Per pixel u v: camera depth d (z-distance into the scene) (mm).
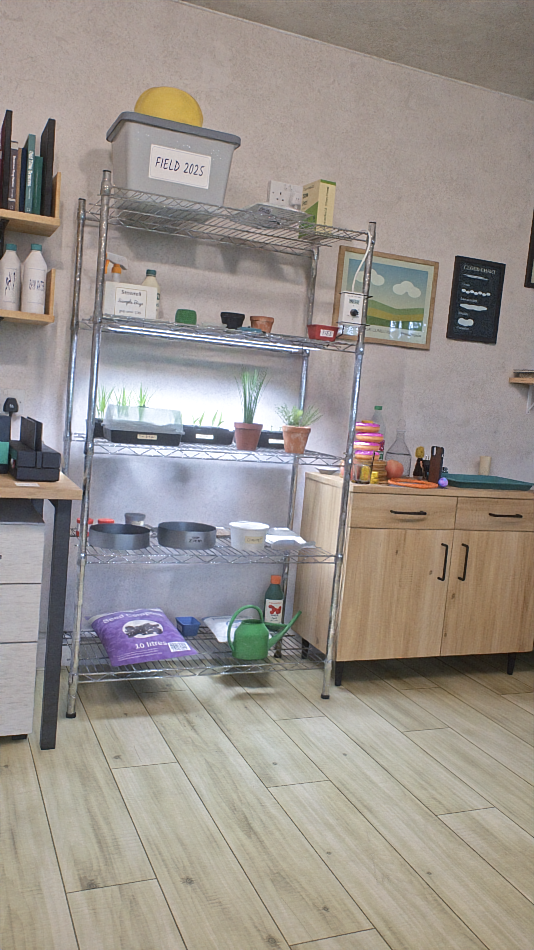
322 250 3121
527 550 3165
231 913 1628
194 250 2927
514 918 1697
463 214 3343
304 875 1778
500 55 2992
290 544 2809
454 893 1764
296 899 1691
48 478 2254
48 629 2225
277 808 2052
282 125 2995
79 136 2726
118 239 2818
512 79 3194
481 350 3465
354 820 2028
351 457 2745
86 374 2835
